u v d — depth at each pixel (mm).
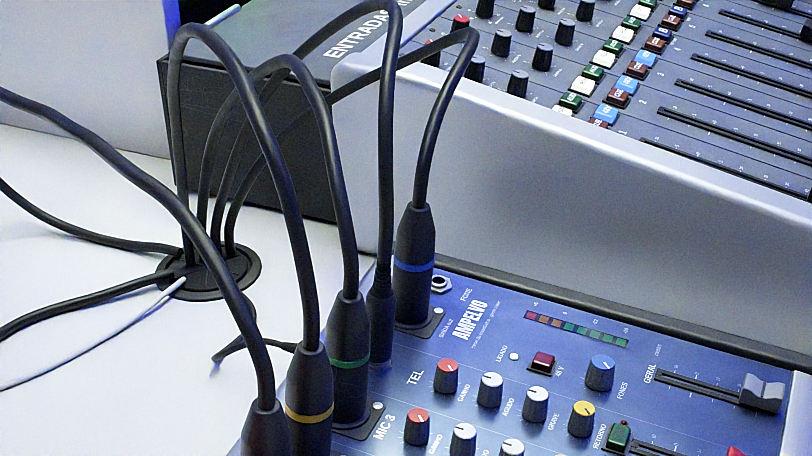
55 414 585
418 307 539
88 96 826
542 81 681
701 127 662
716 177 591
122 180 799
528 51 712
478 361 528
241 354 625
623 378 525
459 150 638
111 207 767
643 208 606
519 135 616
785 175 633
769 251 586
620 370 530
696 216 595
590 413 484
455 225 665
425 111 635
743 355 545
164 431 572
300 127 653
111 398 595
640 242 617
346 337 458
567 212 627
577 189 617
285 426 404
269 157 403
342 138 669
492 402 499
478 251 667
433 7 742
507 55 703
